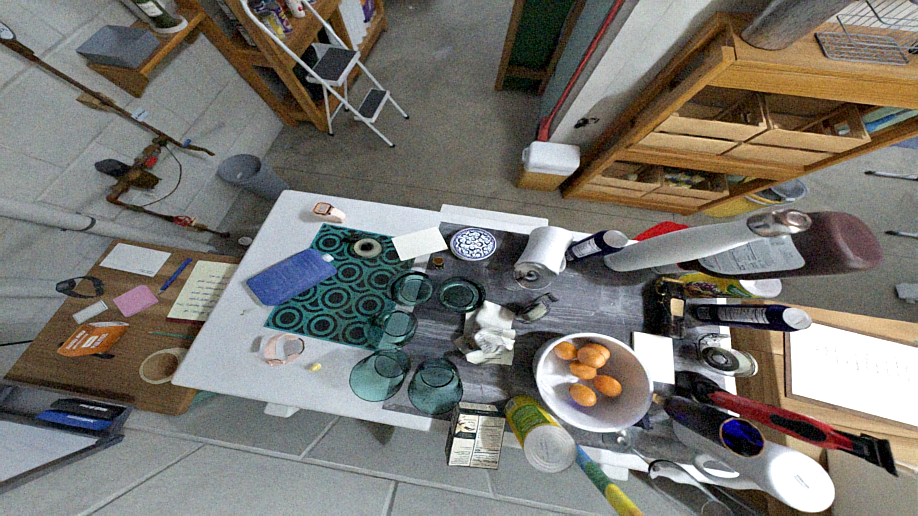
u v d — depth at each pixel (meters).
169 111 1.075
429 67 1.905
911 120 0.762
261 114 1.500
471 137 1.674
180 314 0.531
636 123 1.040
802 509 0.267
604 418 0.355
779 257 0.289
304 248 0.489
